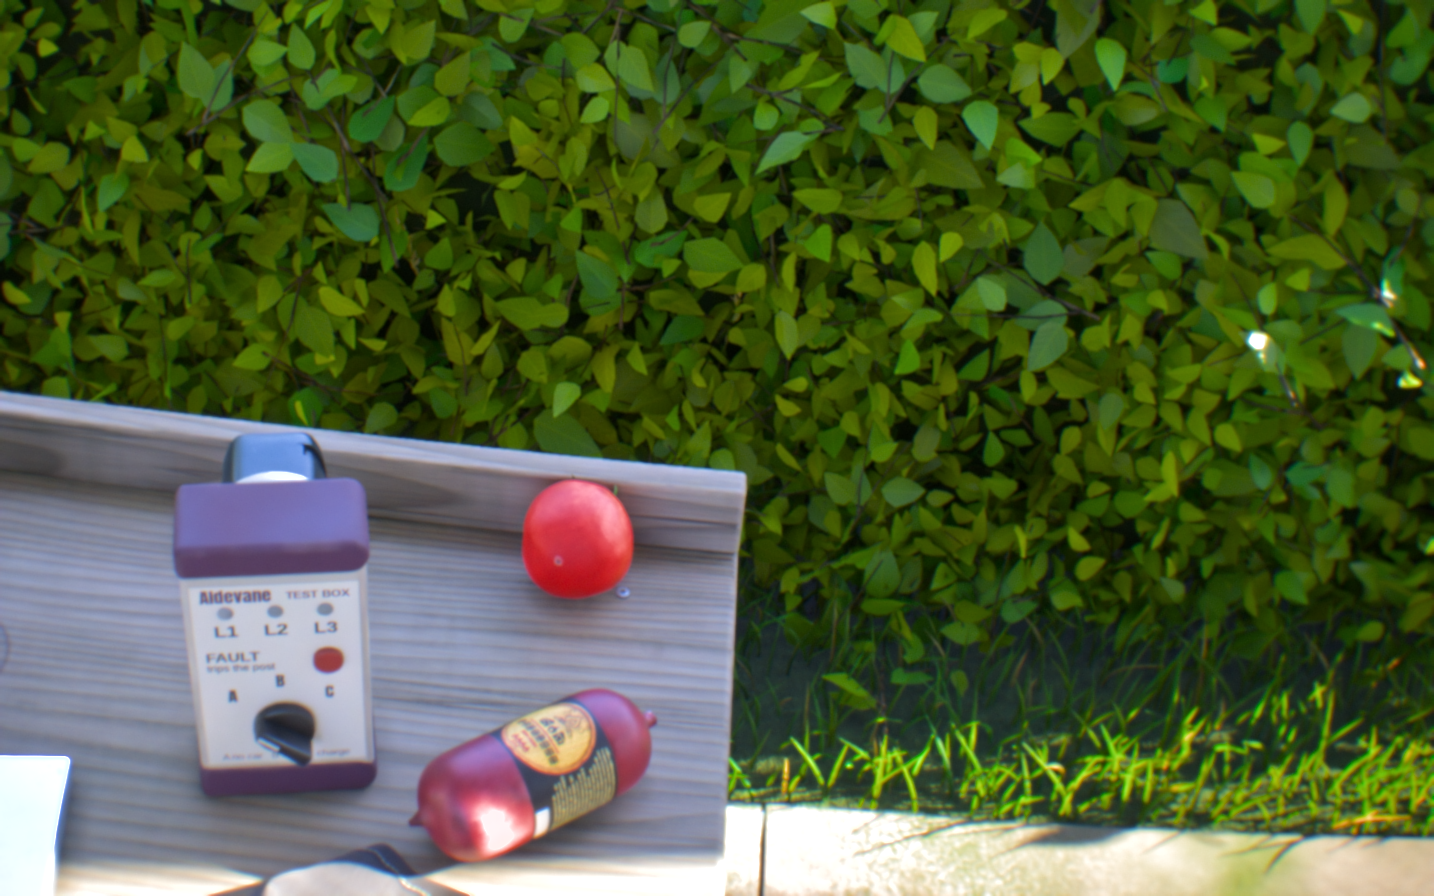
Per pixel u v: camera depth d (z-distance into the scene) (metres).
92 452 0.999
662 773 0.852
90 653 0.894
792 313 1.802
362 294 1.869
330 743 0.811
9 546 0.959
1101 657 2.007
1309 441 1.830
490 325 1.975
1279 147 1.655
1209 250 1.803
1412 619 1.930
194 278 1.911
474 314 1.950
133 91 1.735
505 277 1.889
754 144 1.739
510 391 1.950
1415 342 1.766
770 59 1.695
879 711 1.881
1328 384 1.731
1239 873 1.713
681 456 1.952
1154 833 1.760
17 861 0.758
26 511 0.986
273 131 1.767
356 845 0.801
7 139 1.884
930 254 1.787
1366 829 1.772
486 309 1.933
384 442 0.993
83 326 1.989
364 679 0.795
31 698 0.863
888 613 2.015
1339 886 1.697
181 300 2.059
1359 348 1.699
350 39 1.897
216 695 0.785
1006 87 1.780
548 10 1.758
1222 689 1.955
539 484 0.982
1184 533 1.945
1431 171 1.682
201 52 1.823
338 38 1.783
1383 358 1.748
